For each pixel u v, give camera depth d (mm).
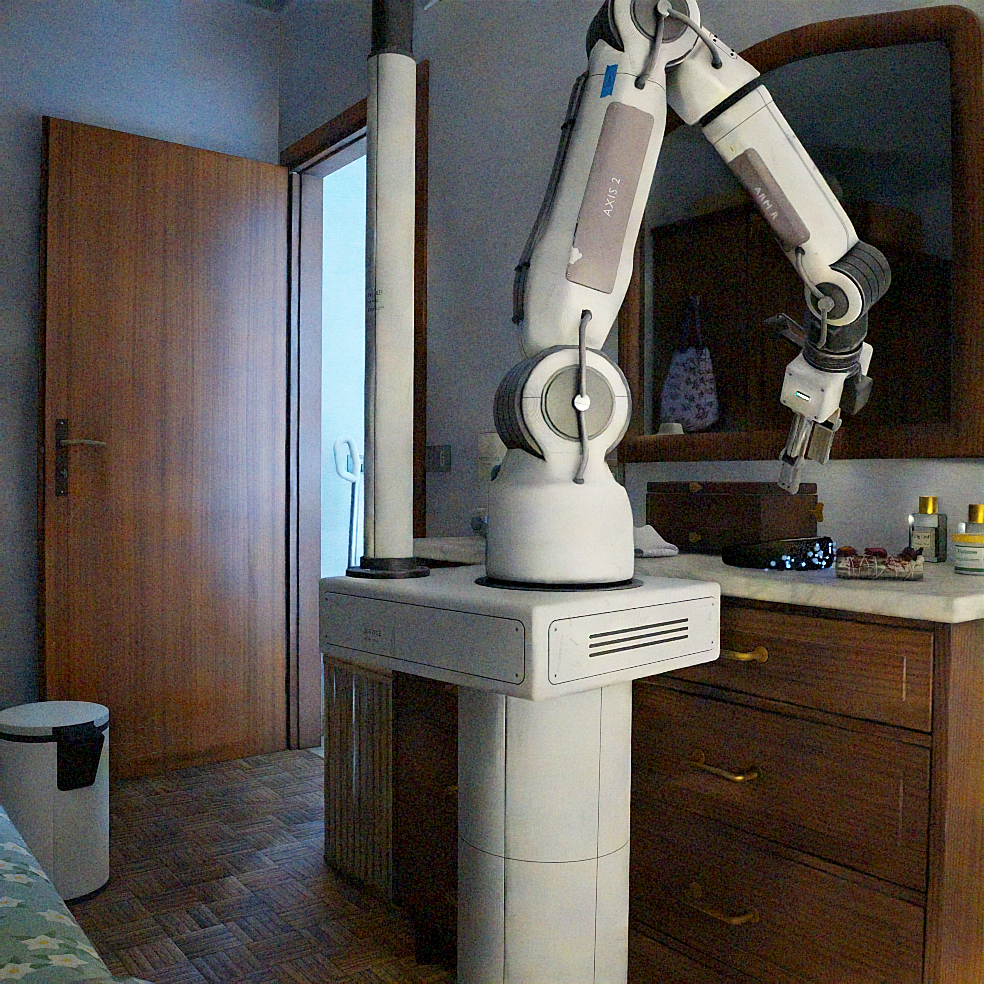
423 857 1850
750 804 1225
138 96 3252
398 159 995
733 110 958
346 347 3752
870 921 1085
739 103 955
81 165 2984
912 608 1031
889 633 1074
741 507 1519
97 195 3017
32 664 3080
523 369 902
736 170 990
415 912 1884
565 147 954
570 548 886
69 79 3115
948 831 1021
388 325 995
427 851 1838
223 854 2506
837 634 1128
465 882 912
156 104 3290
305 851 2536
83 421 3005
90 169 3002
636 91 922
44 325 2943
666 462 2012
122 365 3079
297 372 3491
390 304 995
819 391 1072
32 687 3081
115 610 3076
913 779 1049
